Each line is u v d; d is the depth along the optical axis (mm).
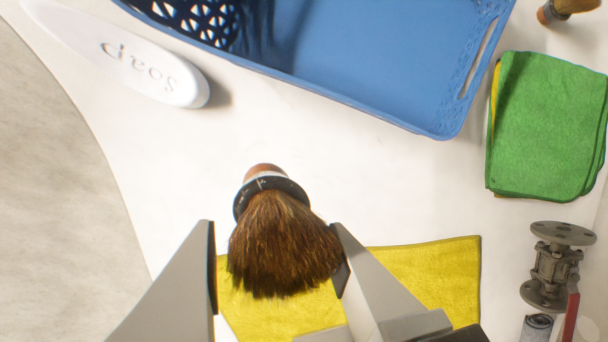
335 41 255
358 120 304
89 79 196
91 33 174
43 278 790
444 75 311
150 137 224
